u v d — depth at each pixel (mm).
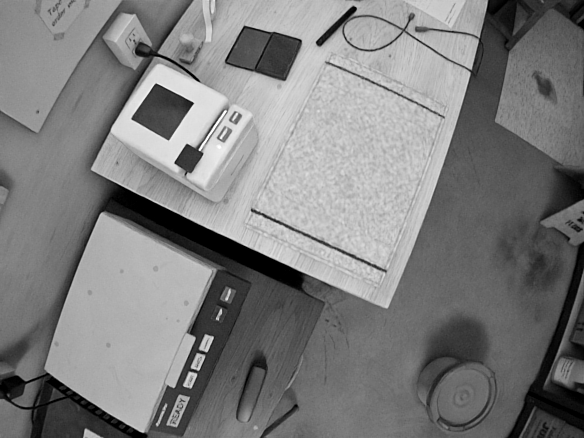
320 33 803
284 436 1519
